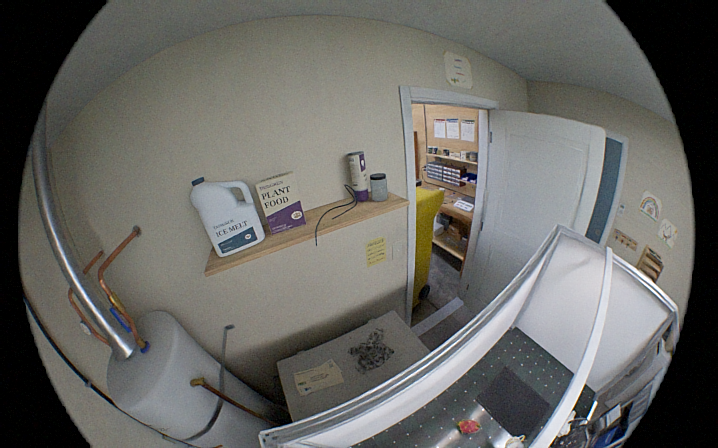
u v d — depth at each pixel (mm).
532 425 454
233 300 842
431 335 1856
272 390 1265
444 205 2388
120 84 243
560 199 874
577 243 585
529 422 479
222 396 511
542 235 1072
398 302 1428
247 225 604
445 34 691
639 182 438
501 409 624
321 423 271
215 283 770
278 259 874
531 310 908
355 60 654
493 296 1651
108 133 299
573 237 588
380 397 310
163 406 281
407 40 683
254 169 682
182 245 641
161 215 556
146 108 371
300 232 673
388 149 898
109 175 364
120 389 206
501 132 1111
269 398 1301
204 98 483
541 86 1079
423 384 483
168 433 267
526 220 1171
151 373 319
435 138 2747
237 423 551
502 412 607
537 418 472
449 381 736
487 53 841
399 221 1107
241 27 408
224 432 466
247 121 597
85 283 215
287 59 552
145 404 227
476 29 557
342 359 990
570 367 591
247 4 304
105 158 328
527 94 1275
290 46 530
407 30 656
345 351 1033
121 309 307
